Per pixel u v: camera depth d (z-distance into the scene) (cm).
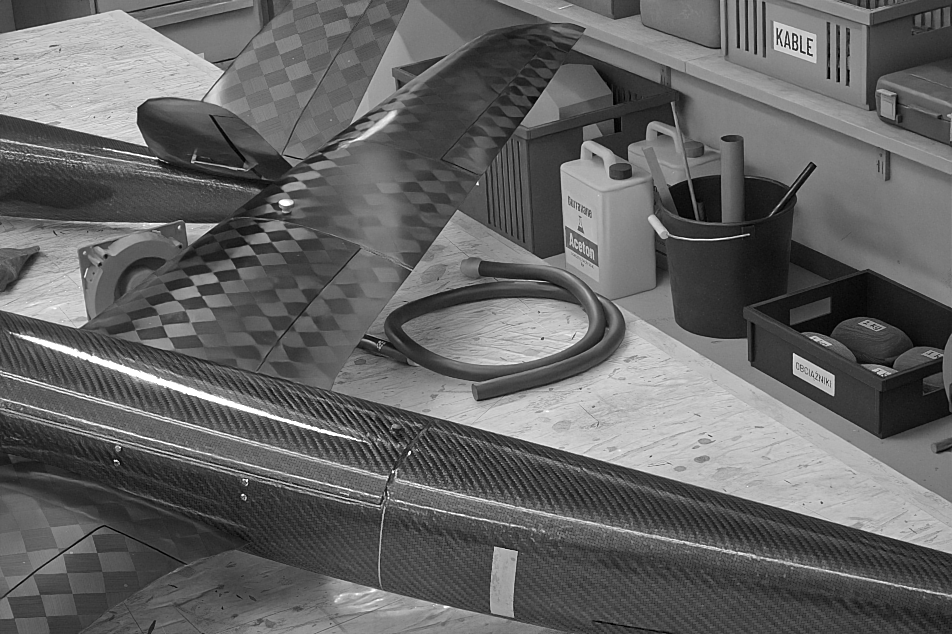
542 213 456.0
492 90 250.7
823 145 430.2
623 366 212.7
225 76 253.0
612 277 435.5
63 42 332.6
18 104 304.8
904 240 415.9
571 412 204.2
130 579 160.2
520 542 158.8
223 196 245.4
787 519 158.1
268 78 251.5
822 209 436.0
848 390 379.5
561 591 159.1
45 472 169.5
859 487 187.2
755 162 451.9
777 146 443.7
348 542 163.1
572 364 210.2
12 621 153.1
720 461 193.3
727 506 159.3
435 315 227.2
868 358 399.7
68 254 250.2
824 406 387.3
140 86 308.8
